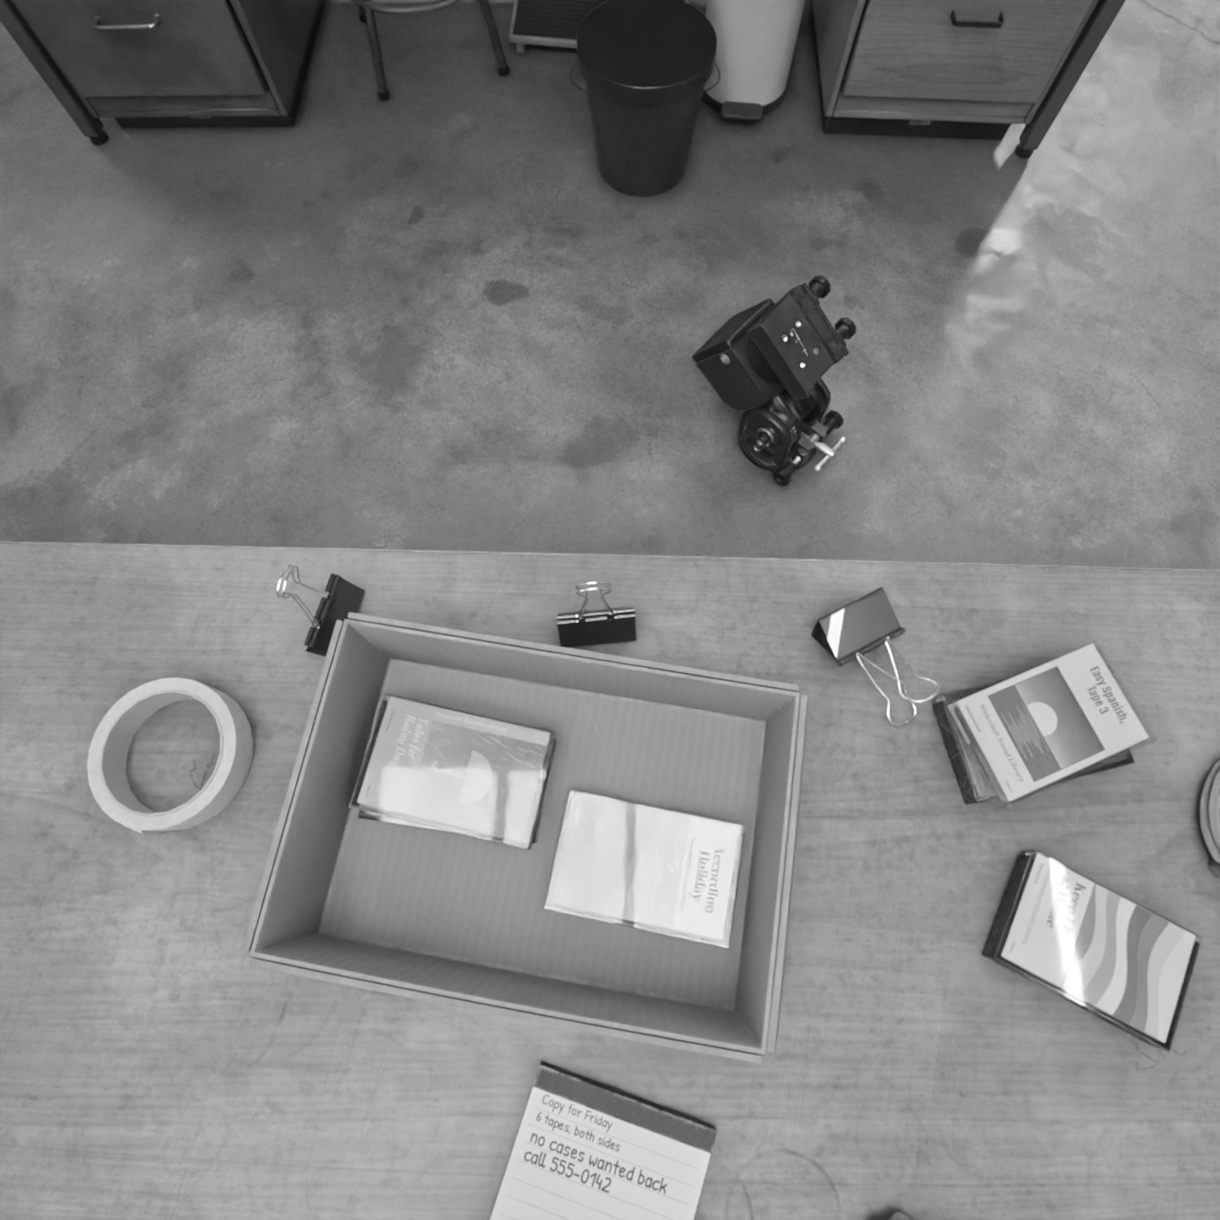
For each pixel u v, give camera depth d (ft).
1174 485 4.675
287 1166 1.321
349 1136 1.337
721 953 1.427
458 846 1.490
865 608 1.576
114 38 4.825
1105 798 1.526
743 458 4.735
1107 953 1.386
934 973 1.422
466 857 1.484
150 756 1.556
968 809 1.520
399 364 4.966
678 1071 1.371
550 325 5.063
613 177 5.337
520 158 5.552
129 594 1.672
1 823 1.512
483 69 5.863
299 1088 1.361
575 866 1.431
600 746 1.553
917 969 1.425
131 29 4.670
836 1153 1.327
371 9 5.163
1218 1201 1.295
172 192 5.467
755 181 5.476
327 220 5.368
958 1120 1.343
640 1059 1.378
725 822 1.504
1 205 5.446
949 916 1.455
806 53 5.920
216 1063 1.374
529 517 4.607
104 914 1.457
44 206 5.438
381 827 1.502
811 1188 1.310
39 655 1.627
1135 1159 1.319
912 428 4.805
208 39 4.838
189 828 1.510
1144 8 6.135
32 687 1.604
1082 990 1.366
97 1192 1.305
